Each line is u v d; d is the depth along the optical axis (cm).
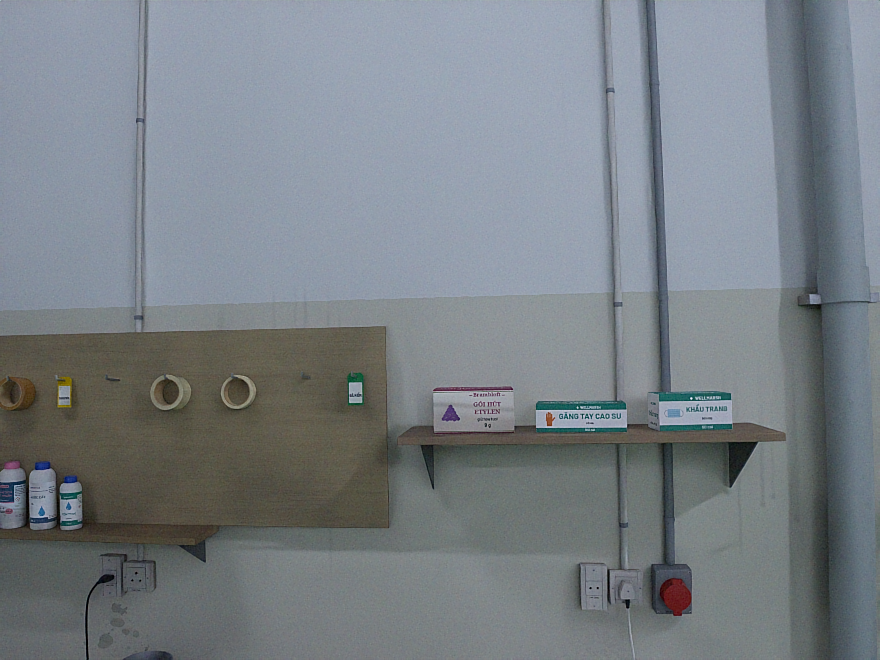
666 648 184.2
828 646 179.5
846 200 171.5
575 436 161.4
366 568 194.1
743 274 186.0
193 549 191.6
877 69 184.1
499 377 192.2
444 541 192.0
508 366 192.0
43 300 208.5
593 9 193.5
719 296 186.5
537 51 194.7
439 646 191.0
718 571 183.6
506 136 194.7
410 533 193.1
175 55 206.9
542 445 190.1
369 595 193.7
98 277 206.7
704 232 187.6
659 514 185.9
